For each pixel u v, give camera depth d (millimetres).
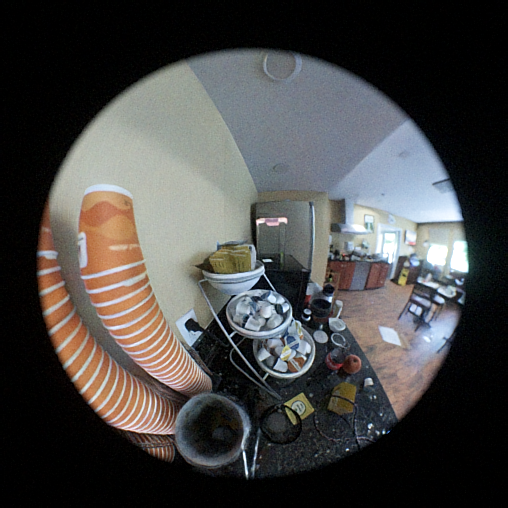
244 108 173
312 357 175
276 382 177
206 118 148
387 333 536
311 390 130
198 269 292
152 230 141
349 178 968
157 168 110
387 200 956
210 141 225
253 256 314
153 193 124
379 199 1096
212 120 177
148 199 118
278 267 435
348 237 2088
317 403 90
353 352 190
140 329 58
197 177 231
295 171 739
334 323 347
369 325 826
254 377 198
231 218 512
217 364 236
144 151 66
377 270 1496
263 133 346
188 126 115
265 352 194
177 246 211
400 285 1315
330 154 406
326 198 1053
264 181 985
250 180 859
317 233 1225
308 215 741
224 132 282
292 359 169
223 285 228
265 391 153
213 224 358
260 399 132
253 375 205
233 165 456
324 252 1259
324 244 1233
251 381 186
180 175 172
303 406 93
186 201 216
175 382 73
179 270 219
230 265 246
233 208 526
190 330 217
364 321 937
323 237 1213
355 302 1442
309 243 803
